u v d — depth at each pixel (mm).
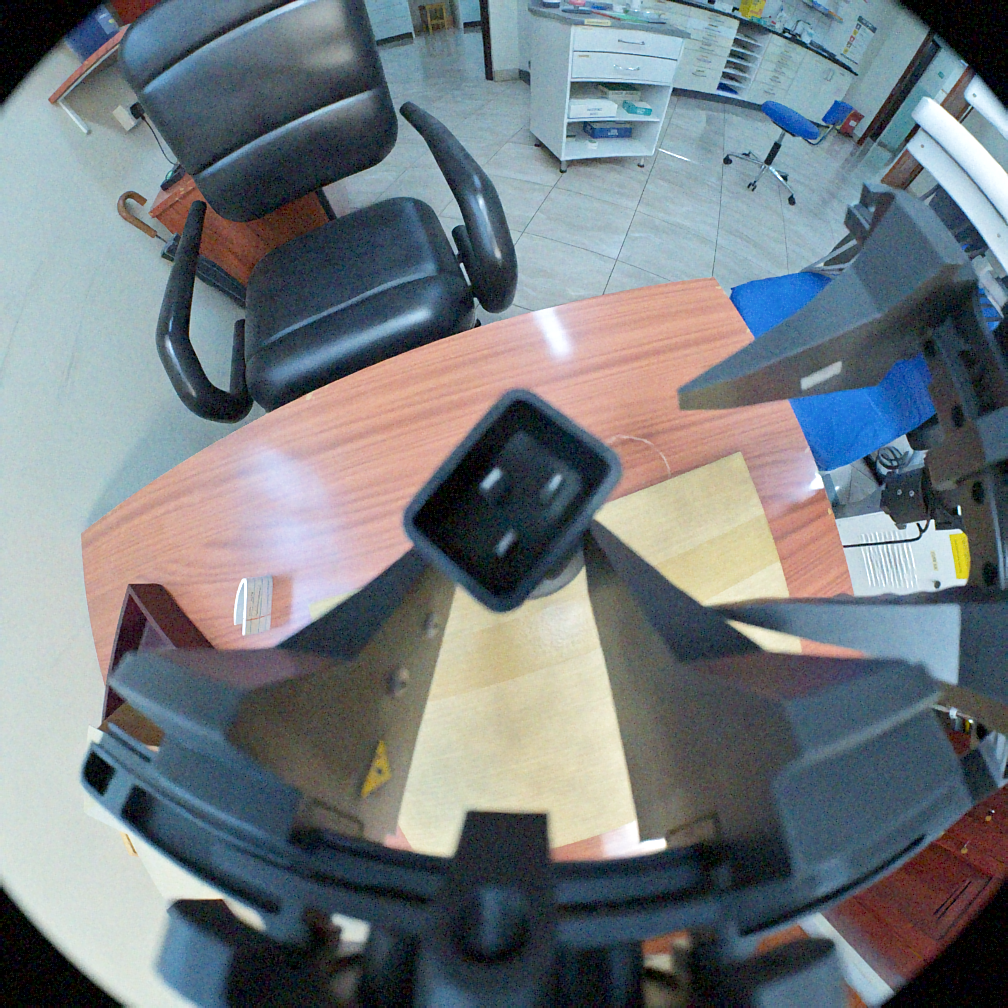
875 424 517
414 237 602
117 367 437
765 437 291
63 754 158
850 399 530
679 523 277
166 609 264
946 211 235
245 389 631
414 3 1792
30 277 192
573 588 273
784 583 262
